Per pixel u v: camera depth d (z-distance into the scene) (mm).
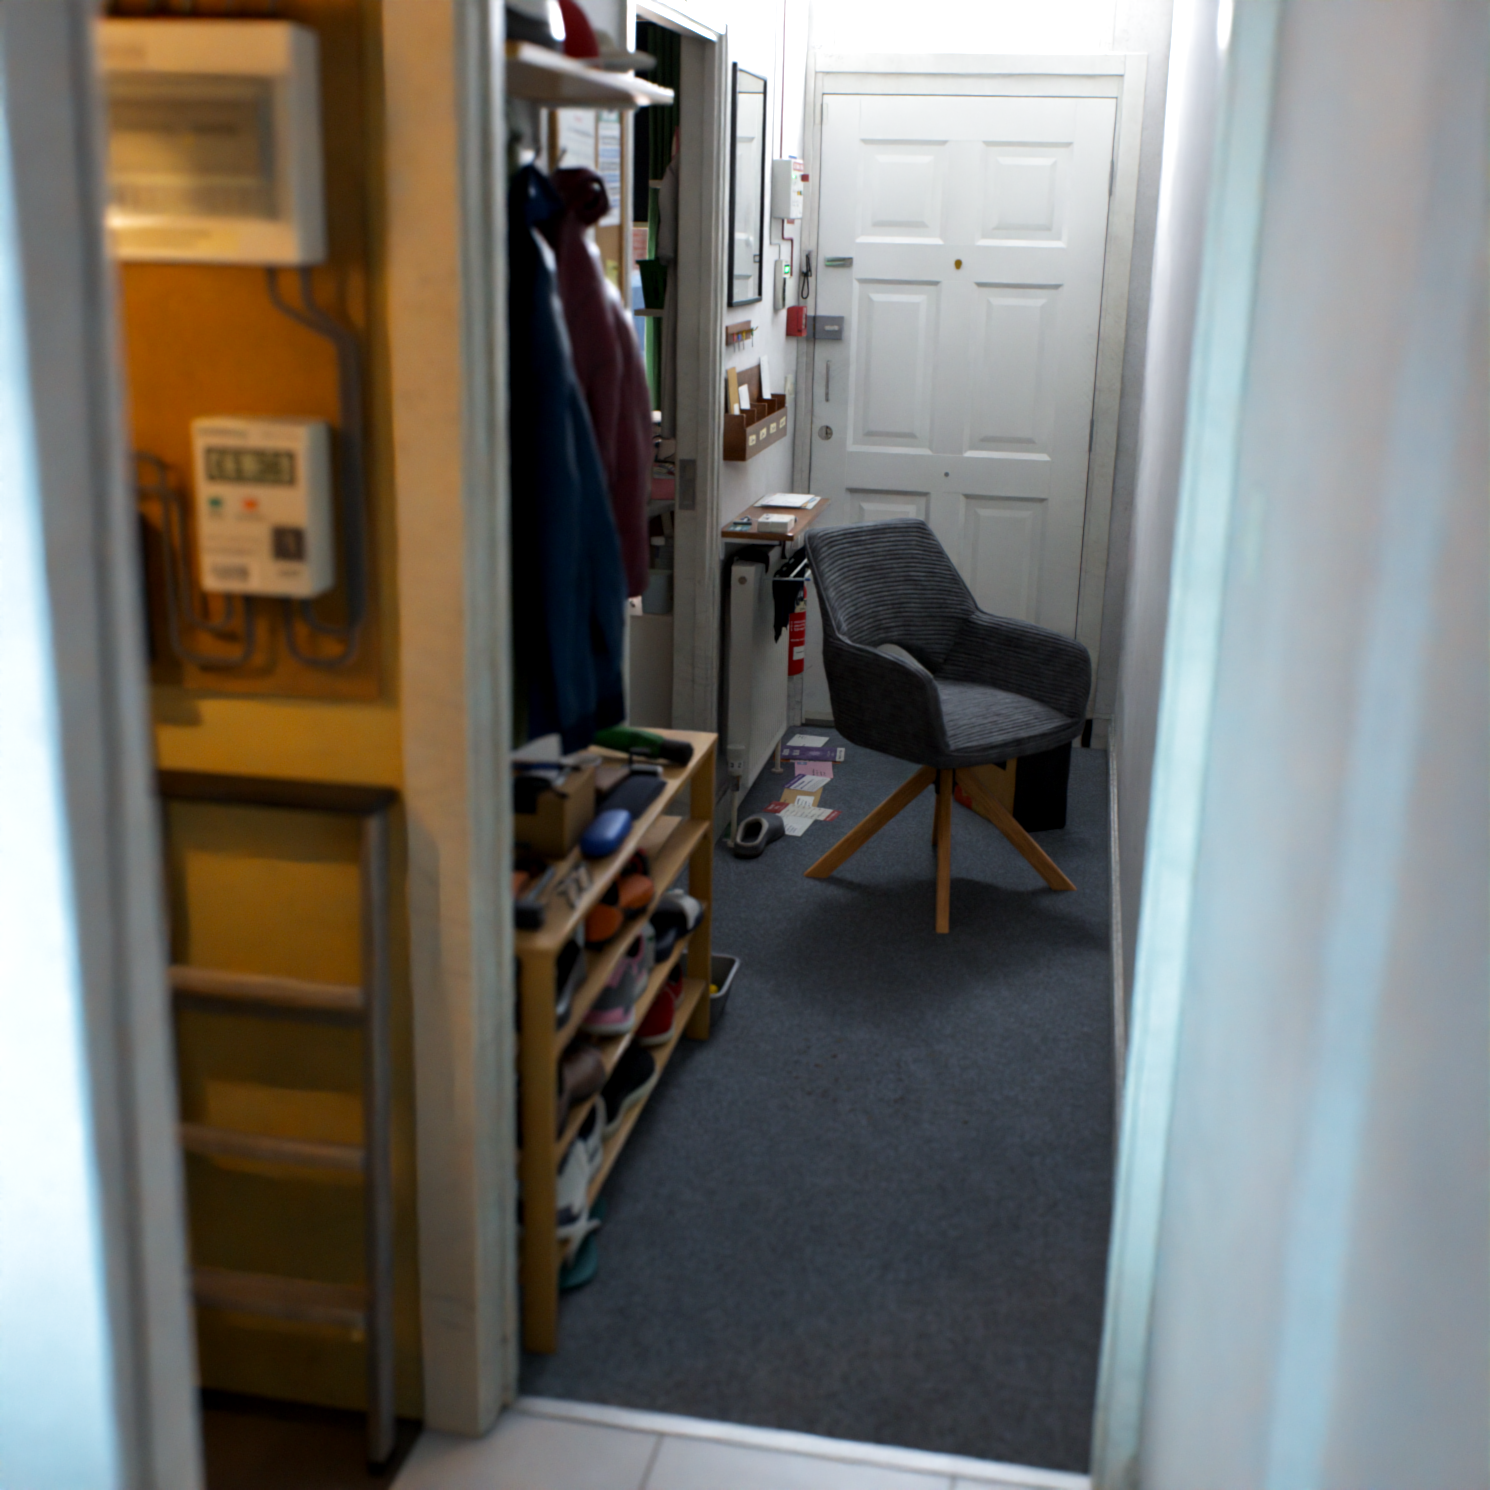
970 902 4425
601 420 2807
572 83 2474
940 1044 3648
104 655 1221
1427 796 945
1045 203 5371
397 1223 2391
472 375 2059
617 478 2917
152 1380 1368
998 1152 3226
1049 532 5626
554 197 2588
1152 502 4032
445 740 2167
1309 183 1436
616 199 3345
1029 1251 2915
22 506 1128
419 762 2182
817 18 5347
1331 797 1076
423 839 2209
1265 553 1554
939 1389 2562
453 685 2146
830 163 5451
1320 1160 1082
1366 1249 1017
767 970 3989
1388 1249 956
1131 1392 2240
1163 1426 1909
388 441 2100
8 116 1069
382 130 2004
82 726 1201
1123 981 3655
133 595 1253
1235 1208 1407
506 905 2301
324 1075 2351
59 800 1182
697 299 4334
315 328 2034
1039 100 5292
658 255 4378
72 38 1129
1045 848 4827
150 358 2108
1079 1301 2782
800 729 5909
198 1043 2374
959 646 4652
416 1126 2322
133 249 1993
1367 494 1028
